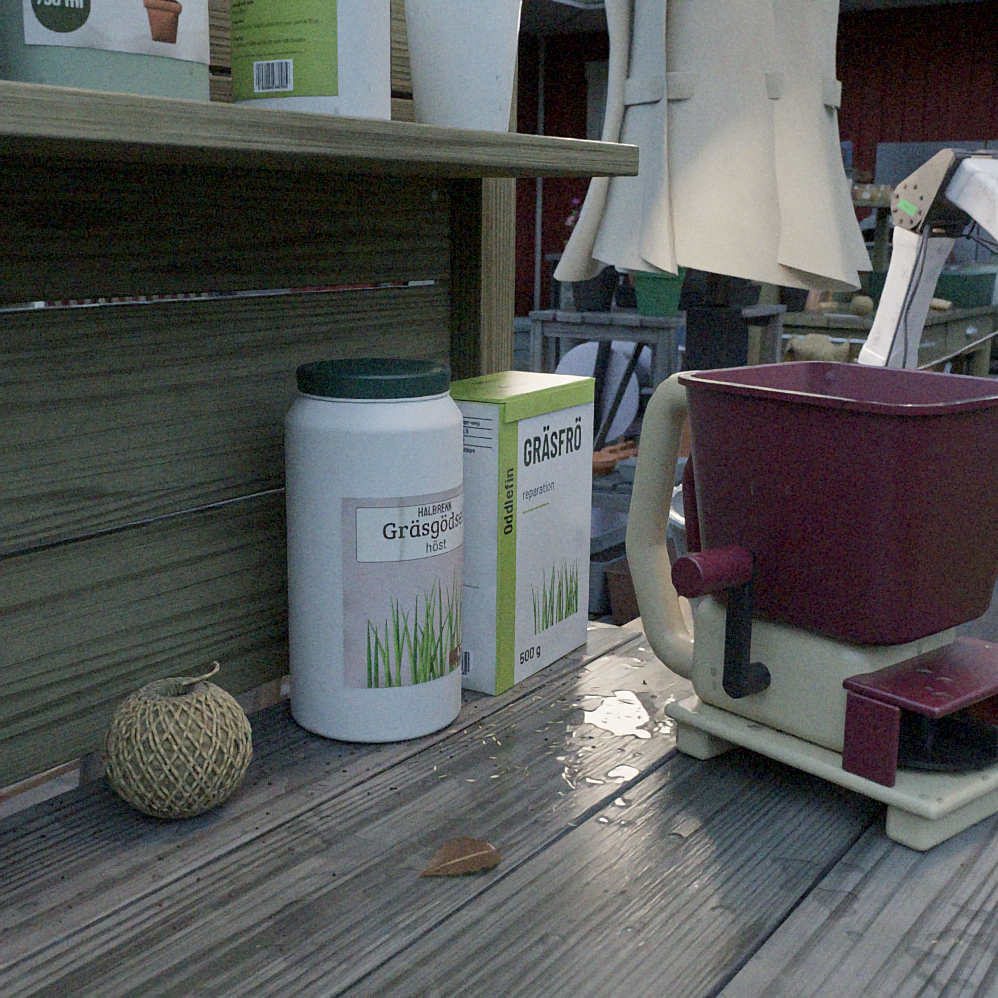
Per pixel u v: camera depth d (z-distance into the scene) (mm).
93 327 708
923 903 592
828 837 654
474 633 841
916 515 623
